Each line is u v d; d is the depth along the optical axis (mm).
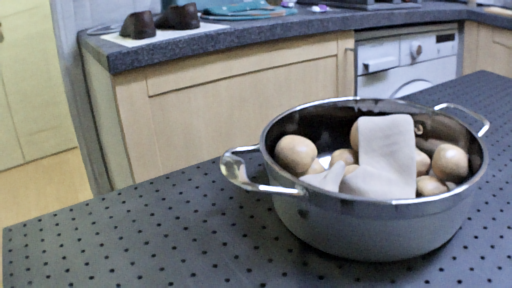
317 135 545
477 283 307
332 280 348
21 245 419
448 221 331
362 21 884
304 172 477
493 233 366
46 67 2229
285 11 856
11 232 444
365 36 965
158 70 701
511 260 321
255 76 819
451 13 1073
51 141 2421
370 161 460
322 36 864
